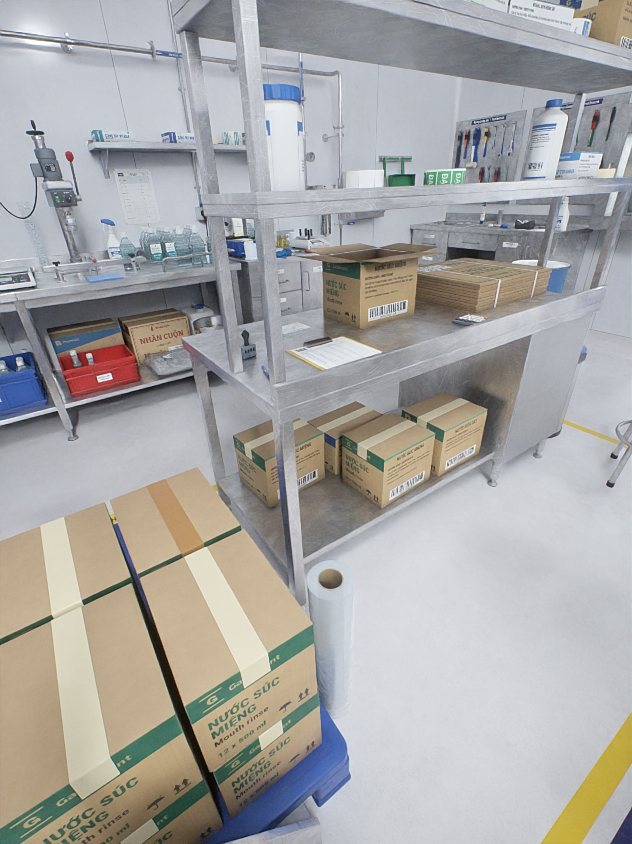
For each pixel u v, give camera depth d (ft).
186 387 9.839
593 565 4.895
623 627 4.208
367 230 12.649
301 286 9.438
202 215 9.586
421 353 3.756
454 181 3.373
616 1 3.691
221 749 2.245
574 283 11.341
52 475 6.887
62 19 7.199
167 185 9.117
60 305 8.867
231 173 9.773
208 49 8.561
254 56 2.125
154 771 1.970
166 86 8.406
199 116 2.767
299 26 2.563
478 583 4.732
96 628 2.276
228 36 2.679
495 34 2.906
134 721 1.865
